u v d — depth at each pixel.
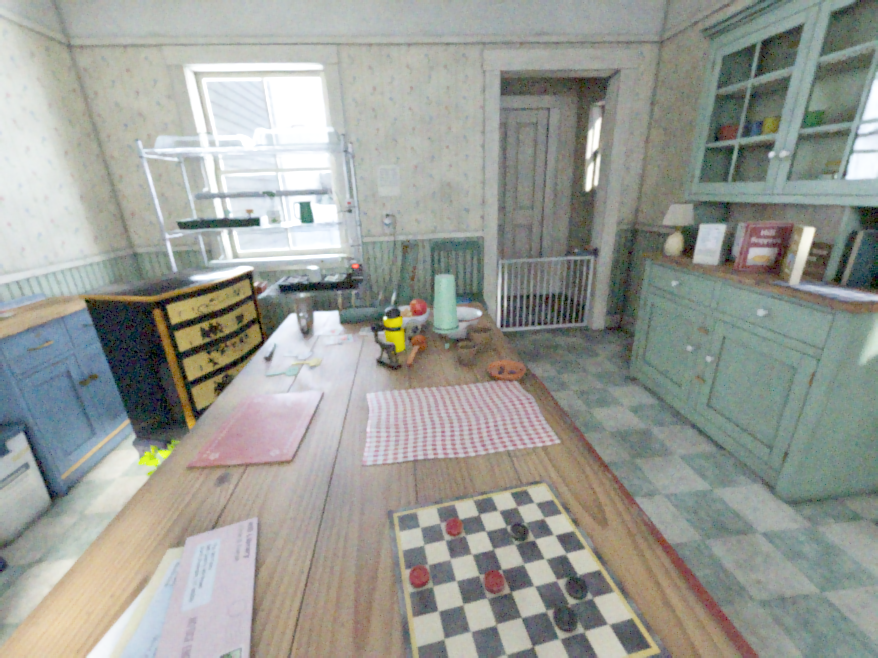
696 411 2.034
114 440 2.074
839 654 1.070
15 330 1.558
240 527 0.625
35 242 2.129
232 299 1.955
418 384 1.083
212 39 2.487
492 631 0.470
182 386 1.731
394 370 1.174
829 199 1.476
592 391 2.473
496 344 1.339
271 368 1.219
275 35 2.529
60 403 1.768
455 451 0.799
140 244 2.887
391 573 0.550
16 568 1.416
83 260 2.413
